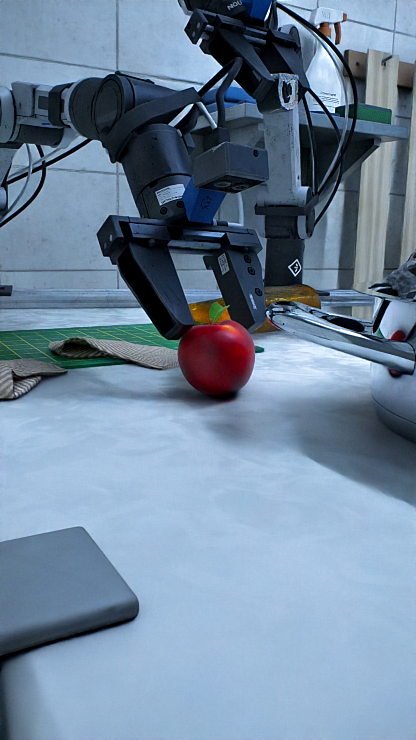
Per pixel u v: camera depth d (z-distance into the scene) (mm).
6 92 701
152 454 354
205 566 236
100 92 548
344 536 263
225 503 292
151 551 246
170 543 253
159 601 213
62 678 175
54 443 368
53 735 156
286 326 384
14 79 1165
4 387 451
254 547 252
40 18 1164
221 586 223
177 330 466
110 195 1302
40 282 1268
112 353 595
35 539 237
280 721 161
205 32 649
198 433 393
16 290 1054
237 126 1245
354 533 266
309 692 172
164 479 319
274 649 190
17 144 823
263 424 416
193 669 180
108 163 1285
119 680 175
